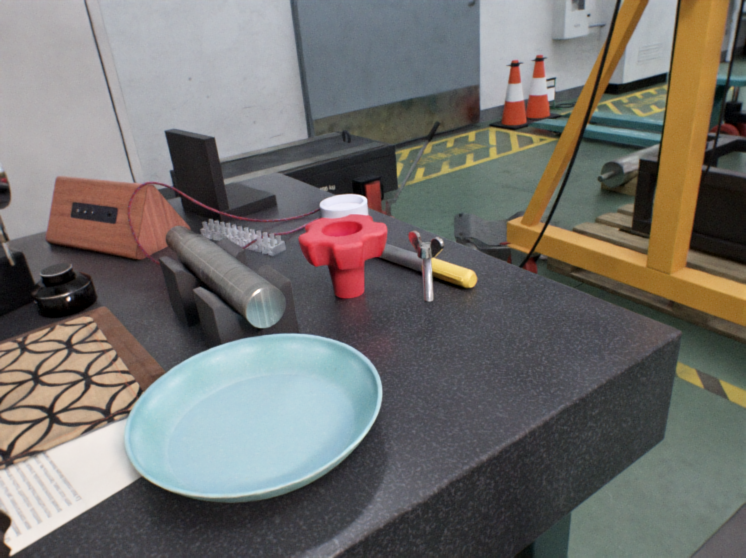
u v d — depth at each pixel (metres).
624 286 2.217
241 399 0.382
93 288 0.537
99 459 0.349
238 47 3.663
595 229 2.417
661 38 5.634
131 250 0.618
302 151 3.368
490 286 0.503
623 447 0.423
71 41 0.850
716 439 1.504
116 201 0.634
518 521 0.368
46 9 0.821
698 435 1.522
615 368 0.386
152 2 3.310
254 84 3.797
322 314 0.484
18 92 0.833
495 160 3.951
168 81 3.492
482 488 0.332
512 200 3.224
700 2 1.429
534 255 2.187
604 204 3.052
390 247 0.559
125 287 0.564
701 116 1.543
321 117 4.070
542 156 3.942
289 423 0.357
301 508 0.303
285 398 0.380
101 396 0.400
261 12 3.676
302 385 0.391
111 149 0.926
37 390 0.414
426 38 4.360
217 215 0.702
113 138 0.923
